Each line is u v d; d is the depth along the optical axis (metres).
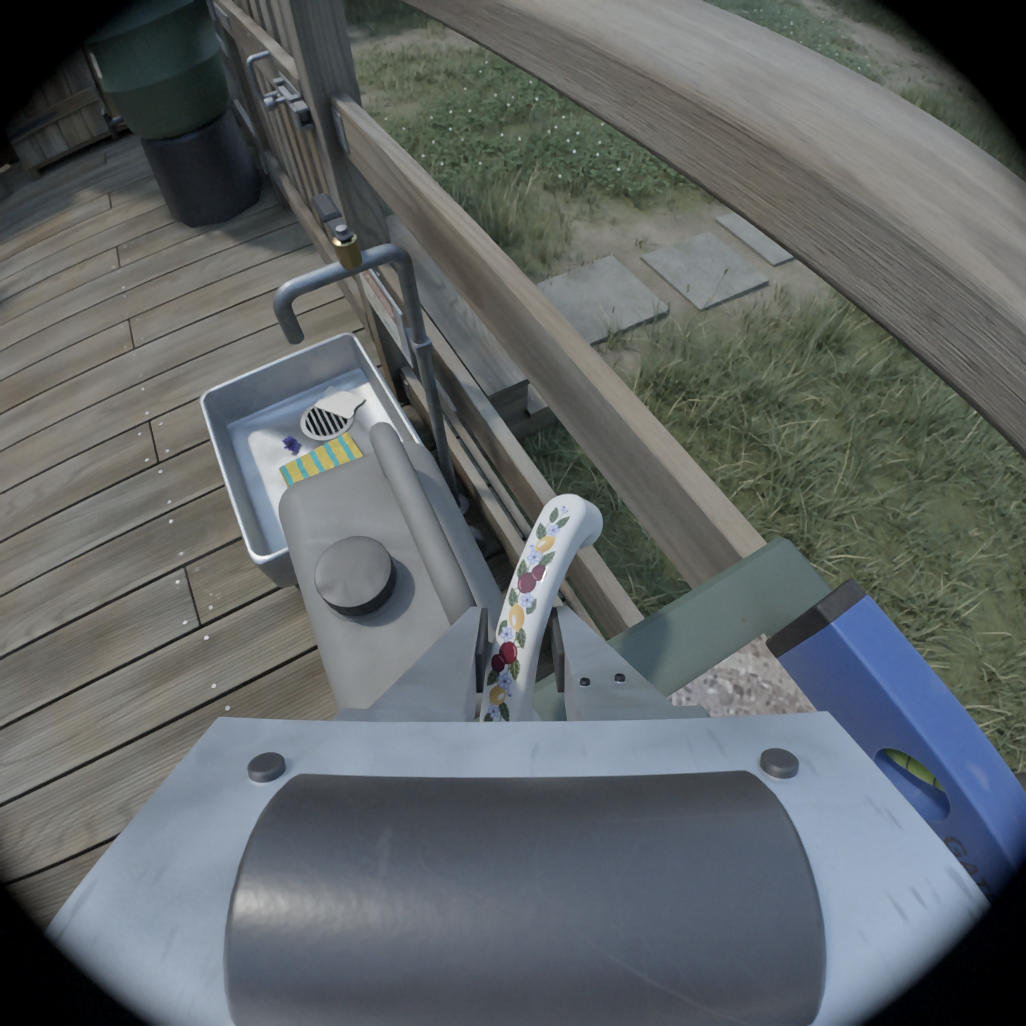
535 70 0.248
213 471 1.197
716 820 0.055
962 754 0.165
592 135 2.812
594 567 0.639
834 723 0.093
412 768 0.086
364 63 3.552
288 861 0.052
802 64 0.192
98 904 0.057
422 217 0.602
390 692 0.130
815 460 1.621
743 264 2.275
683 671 0.234
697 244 2.348
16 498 1.178
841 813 0.072
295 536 0.570
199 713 0.934
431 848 0.054
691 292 2.186
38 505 1.166
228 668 0.976
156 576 1.071
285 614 1.026
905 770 0.201
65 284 1.588
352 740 0.094
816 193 0.156
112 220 1.761
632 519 1.668
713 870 0.050
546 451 1.794
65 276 1.611
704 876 0.050
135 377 1.356
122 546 1.107
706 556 0.385
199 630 1.014
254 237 1.641
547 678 0.238
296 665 0.976
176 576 1.070
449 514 0.579
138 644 0.999
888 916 0.055
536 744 0.092
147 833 0.070
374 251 0.596
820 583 0.252
